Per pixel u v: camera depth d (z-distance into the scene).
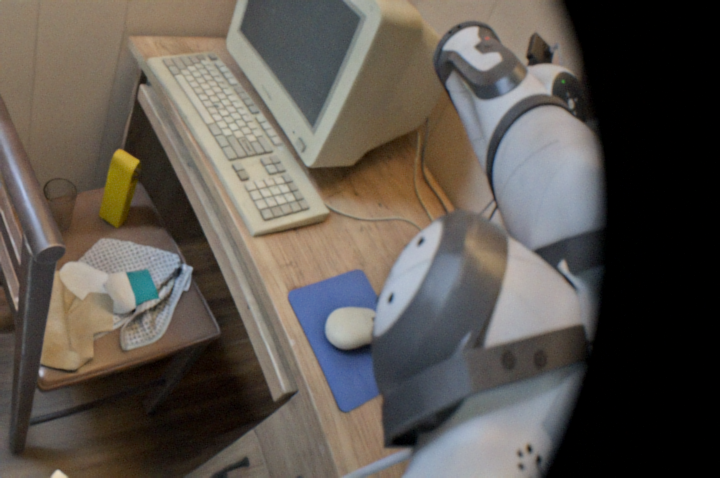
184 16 1.082
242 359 1.429
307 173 0.849
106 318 0.977
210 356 1.435
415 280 0.189
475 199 0.773
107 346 0.947
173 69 0.973
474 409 0.145
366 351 0.626
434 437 0.162
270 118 0.938
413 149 0.931
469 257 0.165
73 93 1.206
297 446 0.632
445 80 0.418
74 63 1.139
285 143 0.895
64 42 1.091
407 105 0.729
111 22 1.069
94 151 1.369
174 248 1.098
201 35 1.130
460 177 0.812
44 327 0.711
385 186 0.847
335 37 0.650
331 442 0.547
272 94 0.853
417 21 0.550
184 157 0.993
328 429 0.559
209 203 0.923
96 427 1.298
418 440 0.180
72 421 1.307
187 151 1.016
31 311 0.664
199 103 0.910
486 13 0.641
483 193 0.748
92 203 1.163
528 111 0.223
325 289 0.692
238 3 0.907
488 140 0.275
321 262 0.728
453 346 0.158
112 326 0.966
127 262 1.026
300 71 0.756
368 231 0.773
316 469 0.581
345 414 0.571
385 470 0.513
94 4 1.027
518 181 0.202
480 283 0.157
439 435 0.159
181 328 0.975
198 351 1.028
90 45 1.108
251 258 0.731
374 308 0.671
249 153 0.831
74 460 1.239
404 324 0.186
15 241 0.709
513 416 0.132
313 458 0.591
